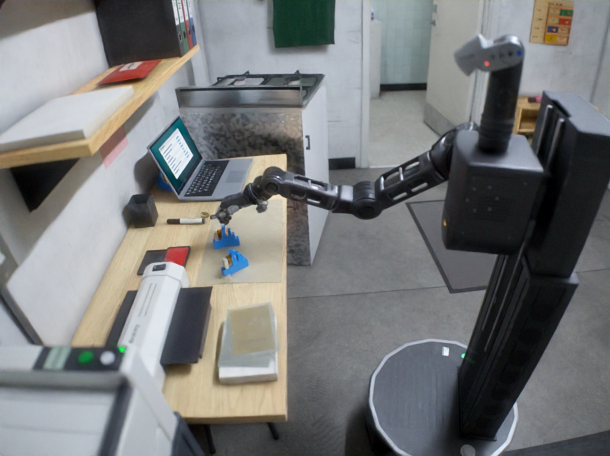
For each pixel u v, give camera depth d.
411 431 1.170
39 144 0.643
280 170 1.058
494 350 0.942
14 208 0.740
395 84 4.834
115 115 0.745
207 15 2.442
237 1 2.401
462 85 3.029
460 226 0.764
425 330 1.803
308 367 1.680
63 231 0.924
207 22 2.469
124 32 1.129
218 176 1.540
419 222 2.504
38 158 0.637
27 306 0.760
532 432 1.341
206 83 2.598
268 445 1.398
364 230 2.474
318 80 2.037
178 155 1.482
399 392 1.288
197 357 0.818
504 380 0.942
